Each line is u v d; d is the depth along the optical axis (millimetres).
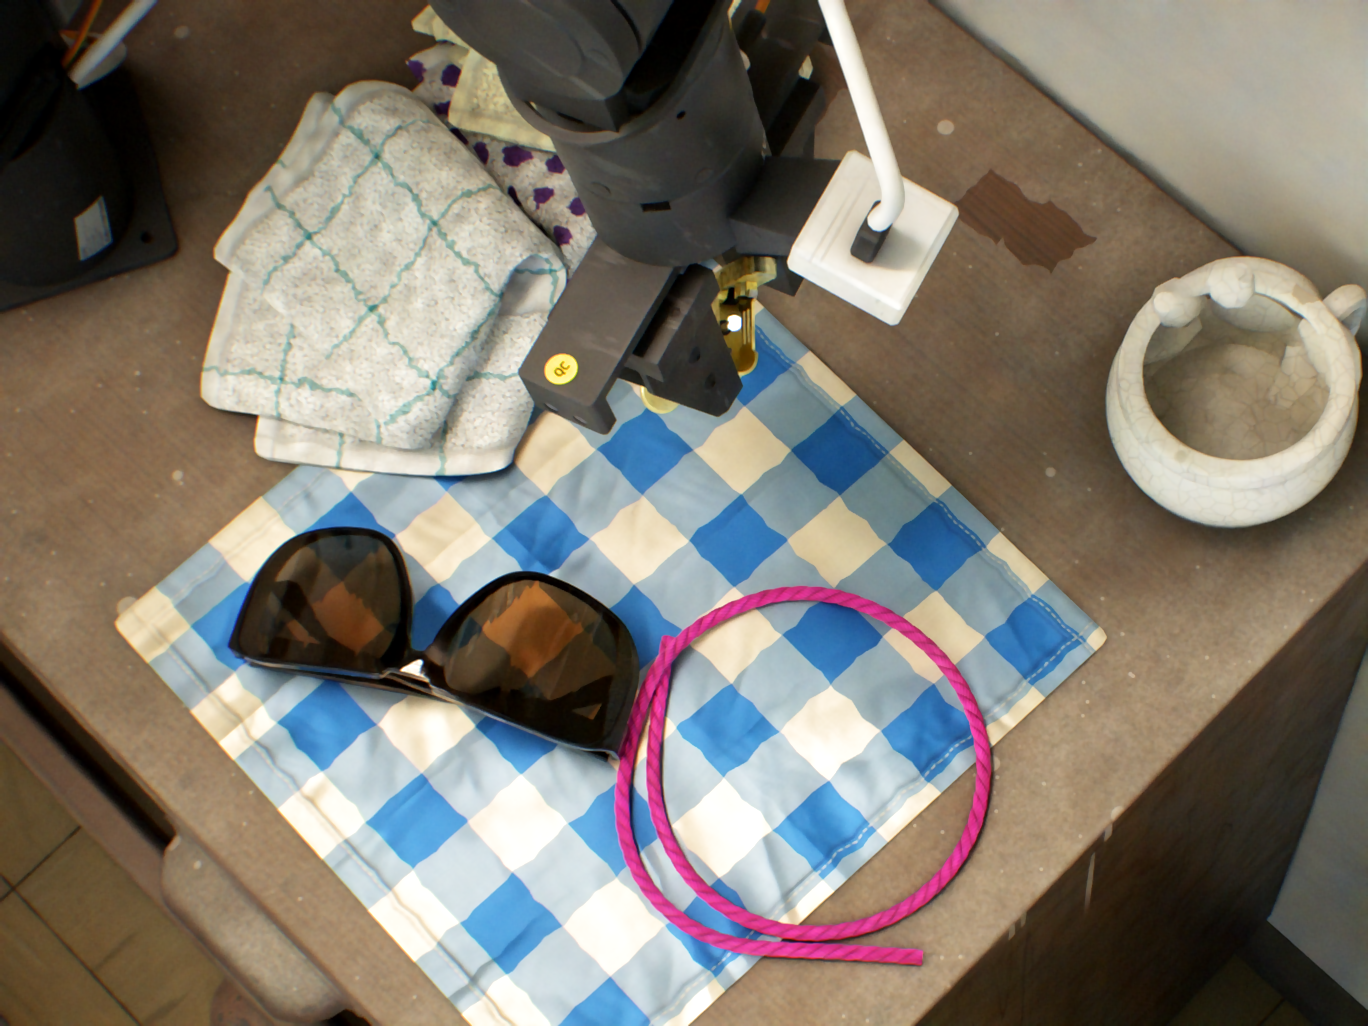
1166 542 1025
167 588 1032
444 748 1005
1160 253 1068
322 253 1038
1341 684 1291
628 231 788
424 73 1072
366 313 1028
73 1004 1880
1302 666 1170
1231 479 968
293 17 1120
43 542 1041
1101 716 1002
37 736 1178
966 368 1053
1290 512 999
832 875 984
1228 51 969
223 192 1092
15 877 1913
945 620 1017
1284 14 921
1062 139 1087
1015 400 1048
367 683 1010
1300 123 968
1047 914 1108
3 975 1888
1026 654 1011
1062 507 1032
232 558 1035
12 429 1058
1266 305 1007
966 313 1061
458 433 1034
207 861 1062
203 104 1106
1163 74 1019
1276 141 991
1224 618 1014
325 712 1011
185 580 1032
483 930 981
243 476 1048
